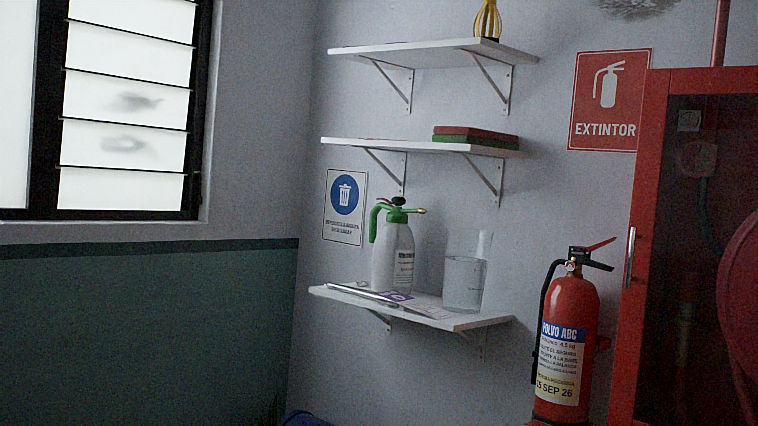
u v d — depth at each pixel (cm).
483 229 197.5
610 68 172.1
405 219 204.1
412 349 214.7
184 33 216.9
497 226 194.3
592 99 175.3
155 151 213.5
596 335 167.3
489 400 195.3
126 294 203.6
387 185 222.7
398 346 218.6
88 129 196.9
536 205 186.0
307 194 248.9
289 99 241.5
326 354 240.9
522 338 188.4
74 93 193.3
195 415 226.0
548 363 166.3
